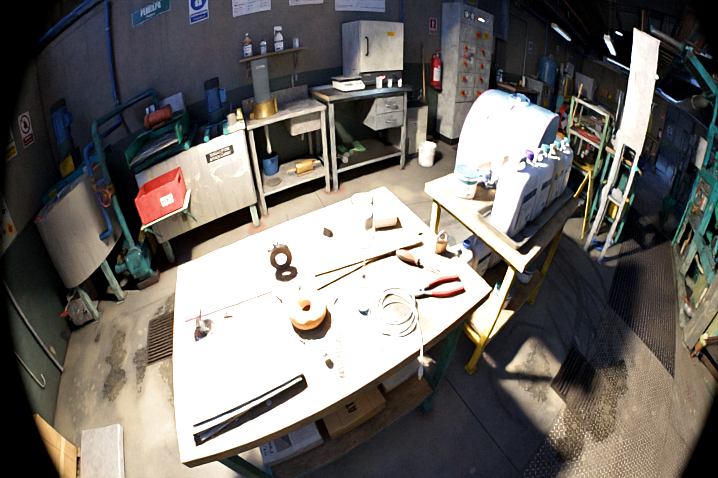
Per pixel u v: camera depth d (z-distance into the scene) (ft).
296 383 1.582
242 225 7.568
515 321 4.884
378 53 7.854
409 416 3.669
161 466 2.290
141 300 4.972
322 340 1.853
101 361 3.237
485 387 3.904
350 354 1.771
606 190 5.279
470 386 3.963
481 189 3.893
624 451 1.972
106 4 2.748
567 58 18.732
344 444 2.727
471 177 3.444
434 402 3.820
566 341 4.265
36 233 2.210
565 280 5.588
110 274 4.379
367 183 9.374
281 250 2.290
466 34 9.731
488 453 3.011
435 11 9.736
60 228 2.597
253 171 8.924
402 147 9.764
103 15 2.913
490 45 10.772
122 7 3.332
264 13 6.553
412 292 2.152
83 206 3.314
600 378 3.360
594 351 3.882
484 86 11.827
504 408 3.540
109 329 3.990
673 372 2.372
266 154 8.653
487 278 4.820
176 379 1.426
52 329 2.367
